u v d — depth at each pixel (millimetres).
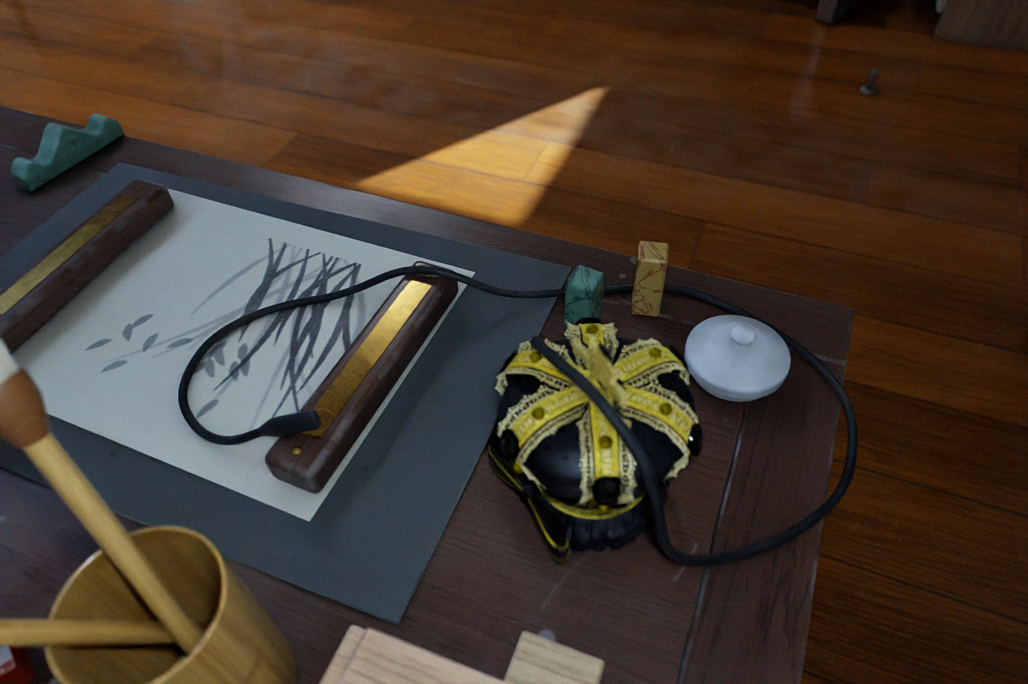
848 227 1765
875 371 1468
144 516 451
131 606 345
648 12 2573
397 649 330
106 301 580
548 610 406
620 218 1819
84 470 475
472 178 1954
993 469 1310
